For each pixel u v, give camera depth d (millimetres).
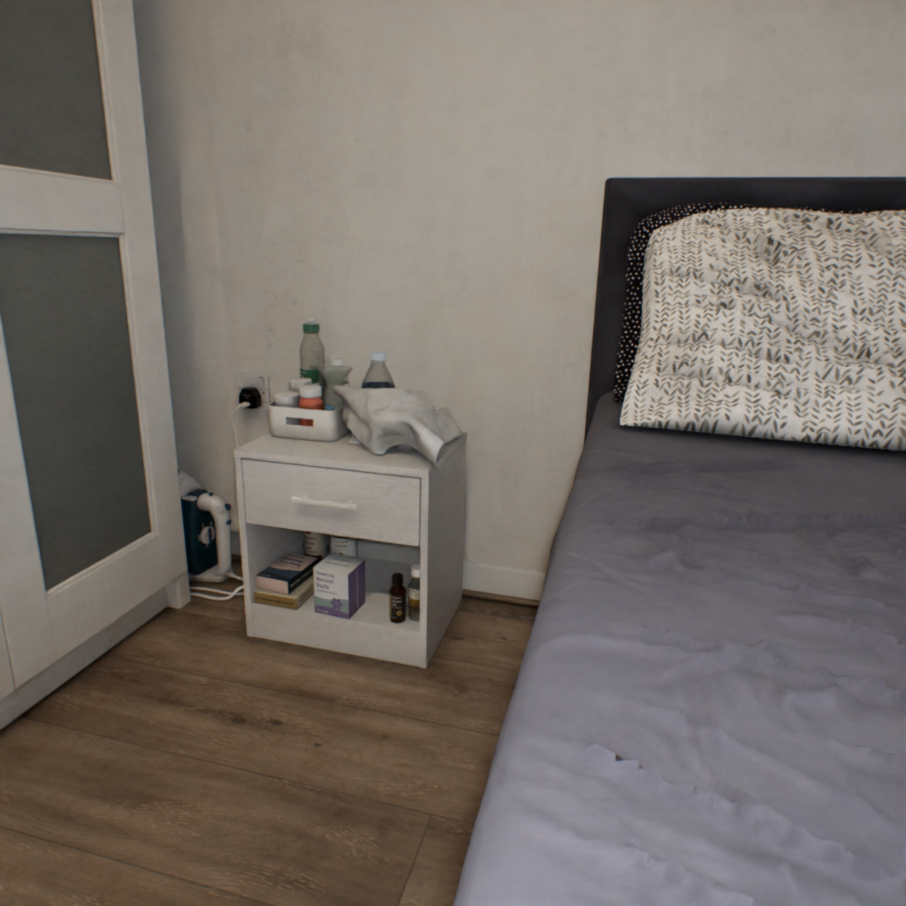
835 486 776
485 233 1395
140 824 956
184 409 1705
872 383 882
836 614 498
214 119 1481
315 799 1007
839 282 927
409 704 1223
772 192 1165
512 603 1579
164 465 1418
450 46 1317
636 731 367
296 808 990
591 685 404
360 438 1313
